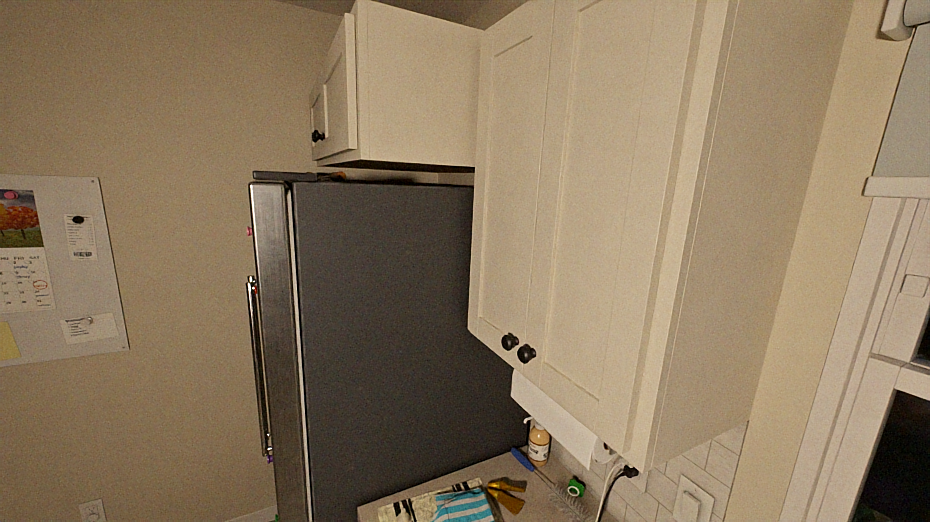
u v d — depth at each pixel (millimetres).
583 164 581
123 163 1326
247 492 1801
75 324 1353
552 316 673
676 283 469
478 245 892
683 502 776
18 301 1270
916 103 460
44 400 1369
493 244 844
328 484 928
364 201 814
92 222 1313
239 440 1729
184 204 1435
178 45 1325
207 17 1344
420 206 877
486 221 865
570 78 585
